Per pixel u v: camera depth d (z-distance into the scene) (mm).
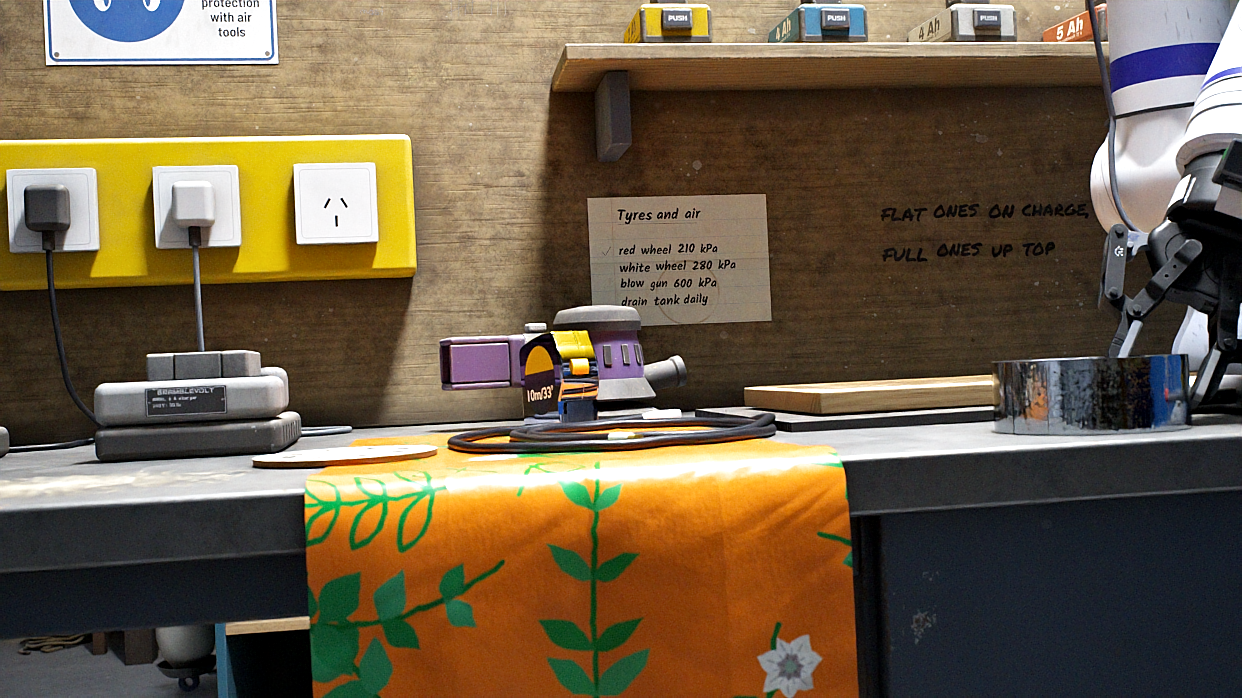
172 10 1305
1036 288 1457
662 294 1384
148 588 659
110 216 1235
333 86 1331
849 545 672
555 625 647
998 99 1453
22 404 1276
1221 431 742
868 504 687
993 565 721
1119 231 843
